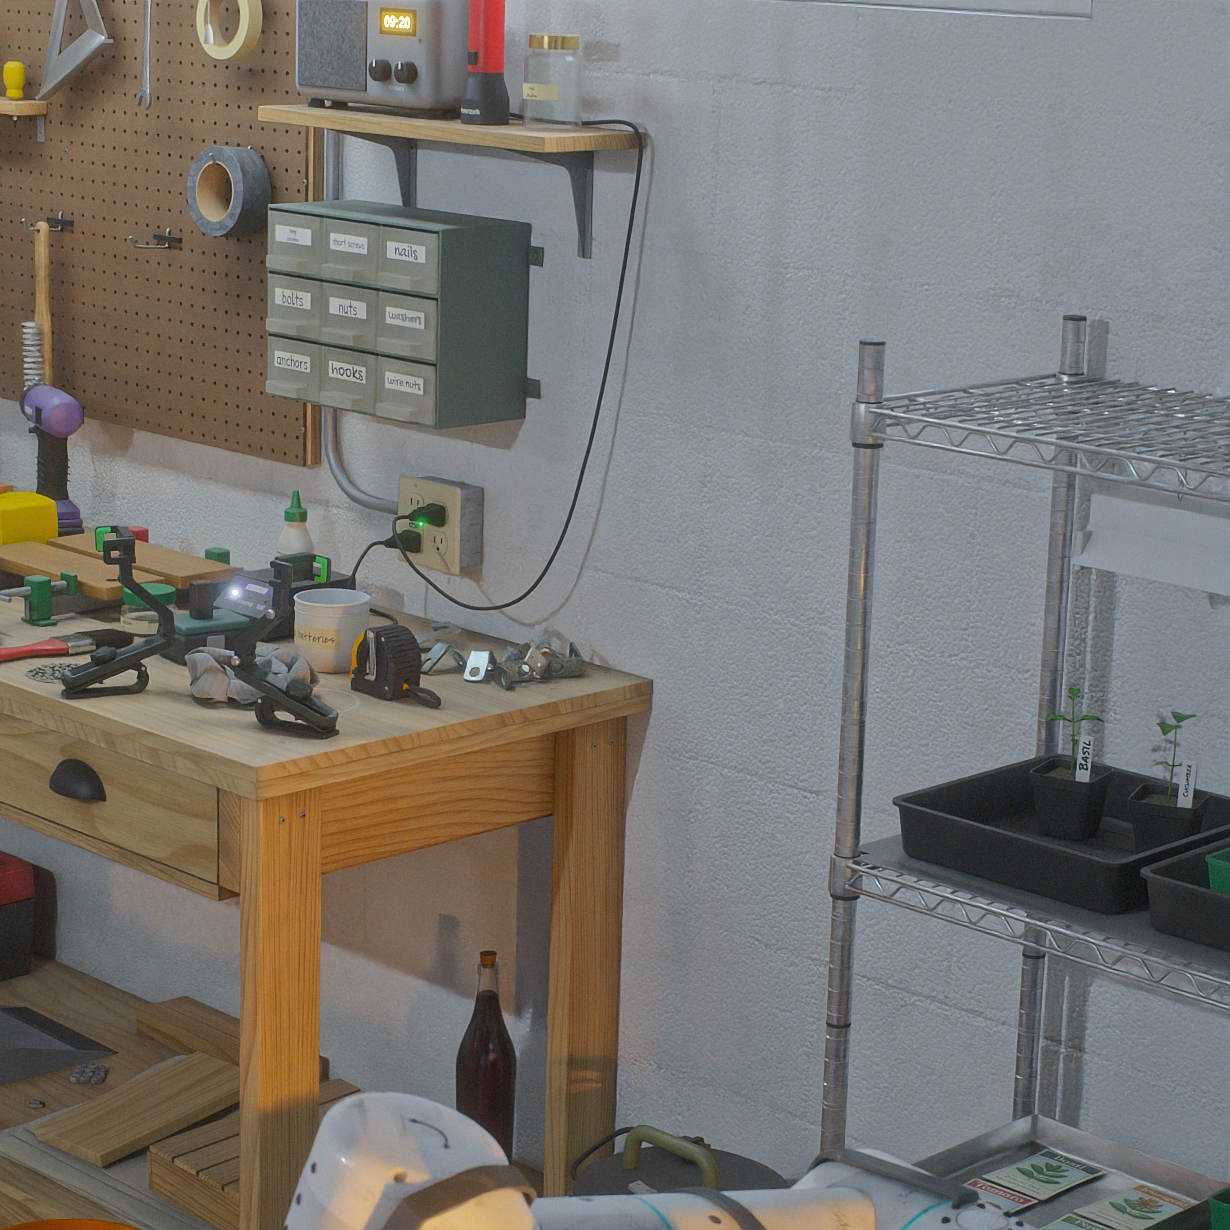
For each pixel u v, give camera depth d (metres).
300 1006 3.520
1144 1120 3.351
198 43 4.196
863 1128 3.647
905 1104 3.594
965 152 3.340
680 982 3.831
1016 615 3.377
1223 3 3.086
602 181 3.730
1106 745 3.316
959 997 3.513
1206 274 3.145
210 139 4.207
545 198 3.803
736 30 3.544
